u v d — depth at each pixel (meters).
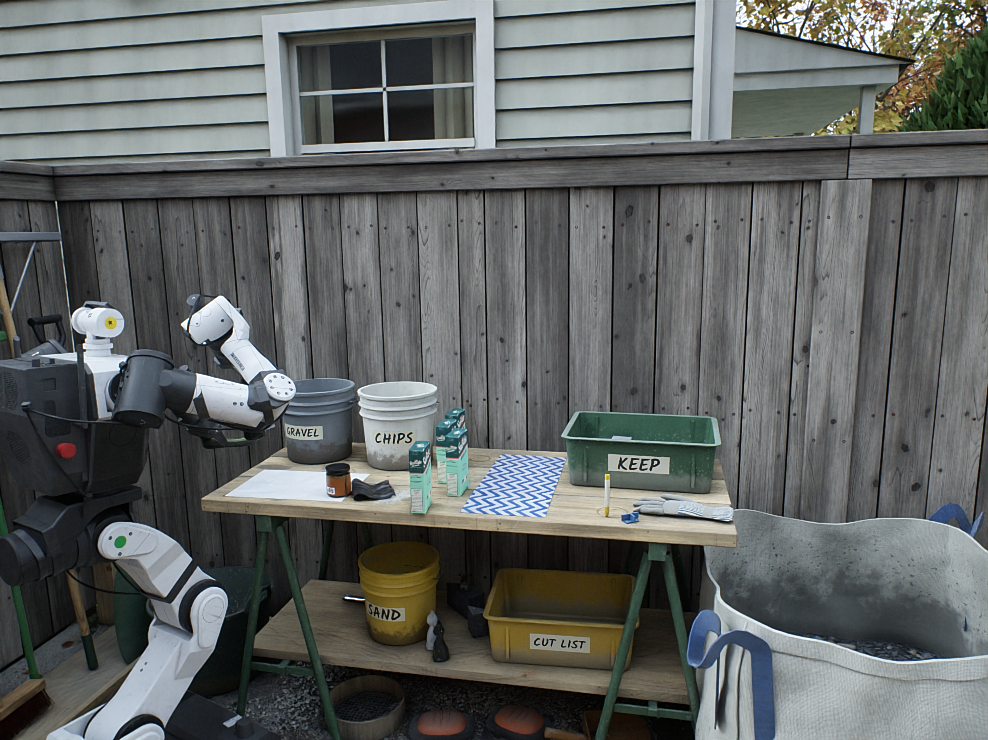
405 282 2.580
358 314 2.637
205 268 2.728
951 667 1.549
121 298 2.823
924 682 1.564
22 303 2.667
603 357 2.485
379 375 2.663
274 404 1.719
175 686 1.950
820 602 2.401
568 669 2.131
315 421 2.377
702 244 2.353
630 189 2.368
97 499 1.714
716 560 2.375
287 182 2.583
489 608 2.180
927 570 2.258
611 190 2.381
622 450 2.109
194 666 1.977
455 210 2.497
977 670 1.543
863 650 2.317
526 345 2.546
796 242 2.296
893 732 1.602
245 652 2.225
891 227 2.234
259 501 2.087
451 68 4.124
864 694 1.594
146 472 2.945
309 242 2.624
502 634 2.142
